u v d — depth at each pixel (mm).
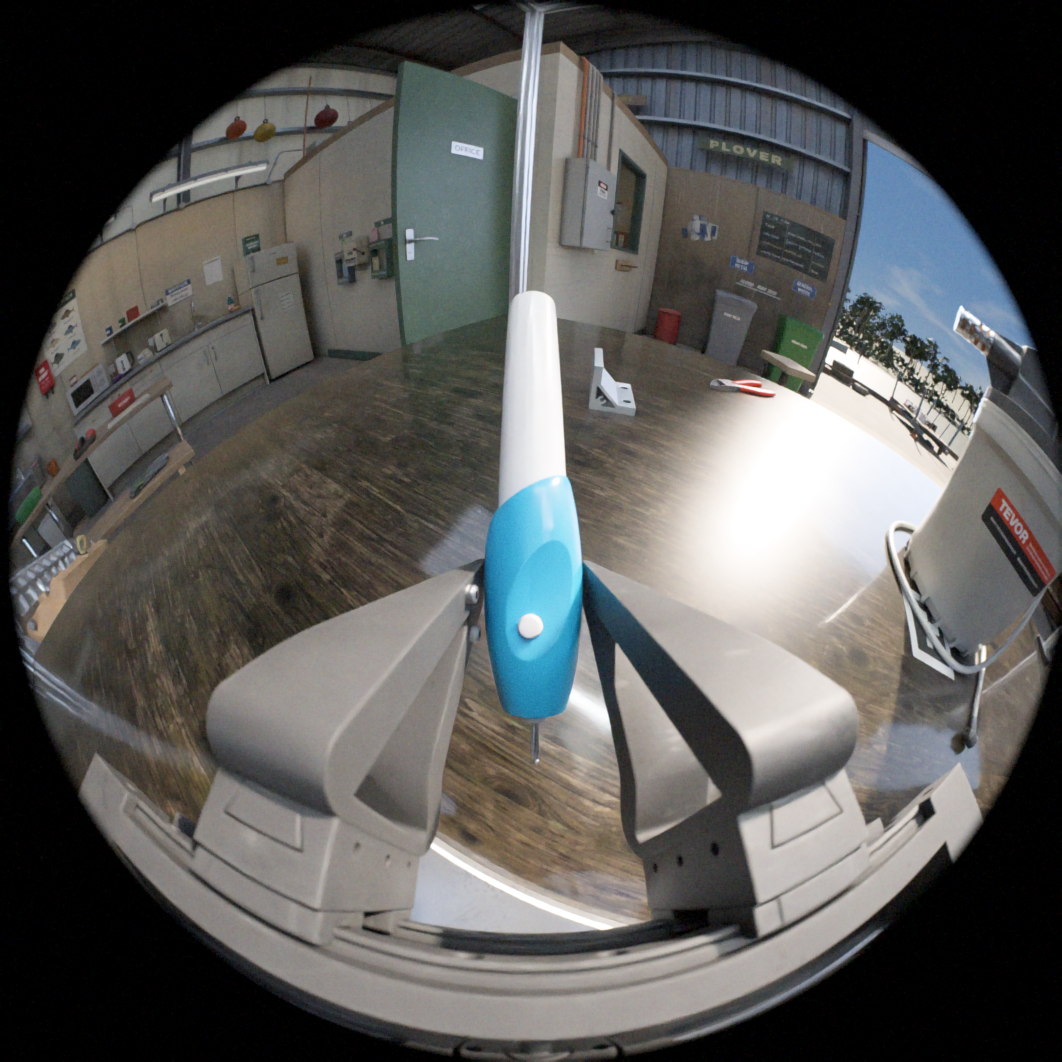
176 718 95
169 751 79
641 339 596
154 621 130
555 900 77
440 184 901
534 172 1112
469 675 147
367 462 258
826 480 291
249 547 188
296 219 1831
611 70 1165
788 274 2342
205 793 74
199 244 1202
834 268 1927
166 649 120
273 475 246
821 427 406
